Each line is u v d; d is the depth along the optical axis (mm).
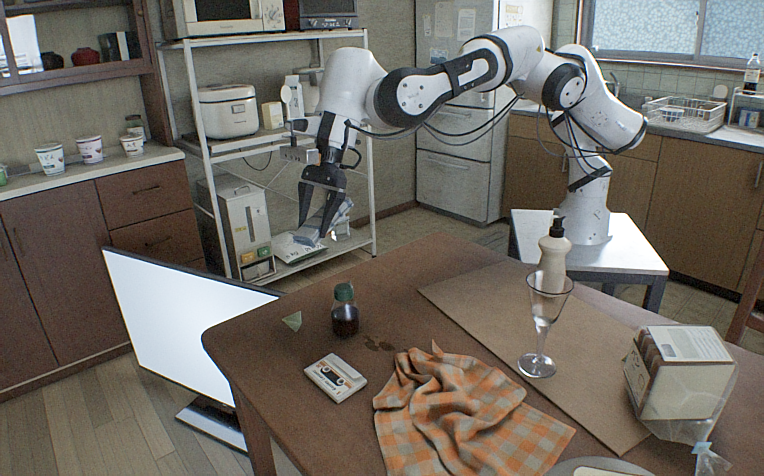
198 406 1632
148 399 1687
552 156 2597
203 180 2290
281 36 1933
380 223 3198
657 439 613
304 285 2444
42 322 1635
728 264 2001
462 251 1204
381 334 887
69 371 1802
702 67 2255
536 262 1192
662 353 598
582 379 736
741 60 2155
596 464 564
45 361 1677
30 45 1680
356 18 2162
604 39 2747
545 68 923
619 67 2634
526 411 686
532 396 715
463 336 869
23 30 1646
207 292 1347
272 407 721
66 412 1616
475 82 796
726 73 2189
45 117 1796
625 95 2641
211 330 923
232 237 2076
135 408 1642
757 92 1977
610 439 618
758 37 2061
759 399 653
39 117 1781
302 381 775
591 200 1231
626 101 2647
